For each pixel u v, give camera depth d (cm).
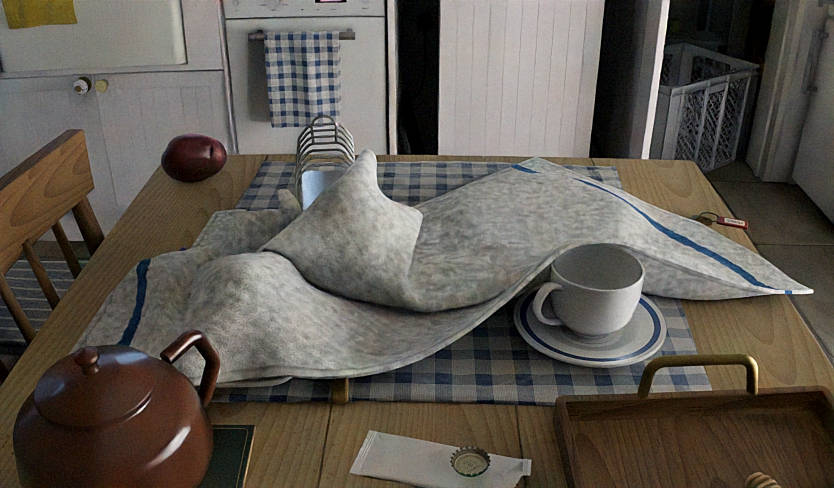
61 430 45.9
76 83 205.7
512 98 209.4
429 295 77.0
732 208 263.6
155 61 203.9
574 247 73.3
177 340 55.1
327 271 75.2
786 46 259.1
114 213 237.4
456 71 206.1
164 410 48.8
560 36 199.9
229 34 202.0
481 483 56.6
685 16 416.1
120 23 198.2
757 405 62.5
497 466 58.1
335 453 60.1
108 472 45.0
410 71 266.4
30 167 78.4
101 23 198.1
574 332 71.8
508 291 69.6
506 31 199.8
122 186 226.6
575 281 75.0
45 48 201.9
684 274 73.6
